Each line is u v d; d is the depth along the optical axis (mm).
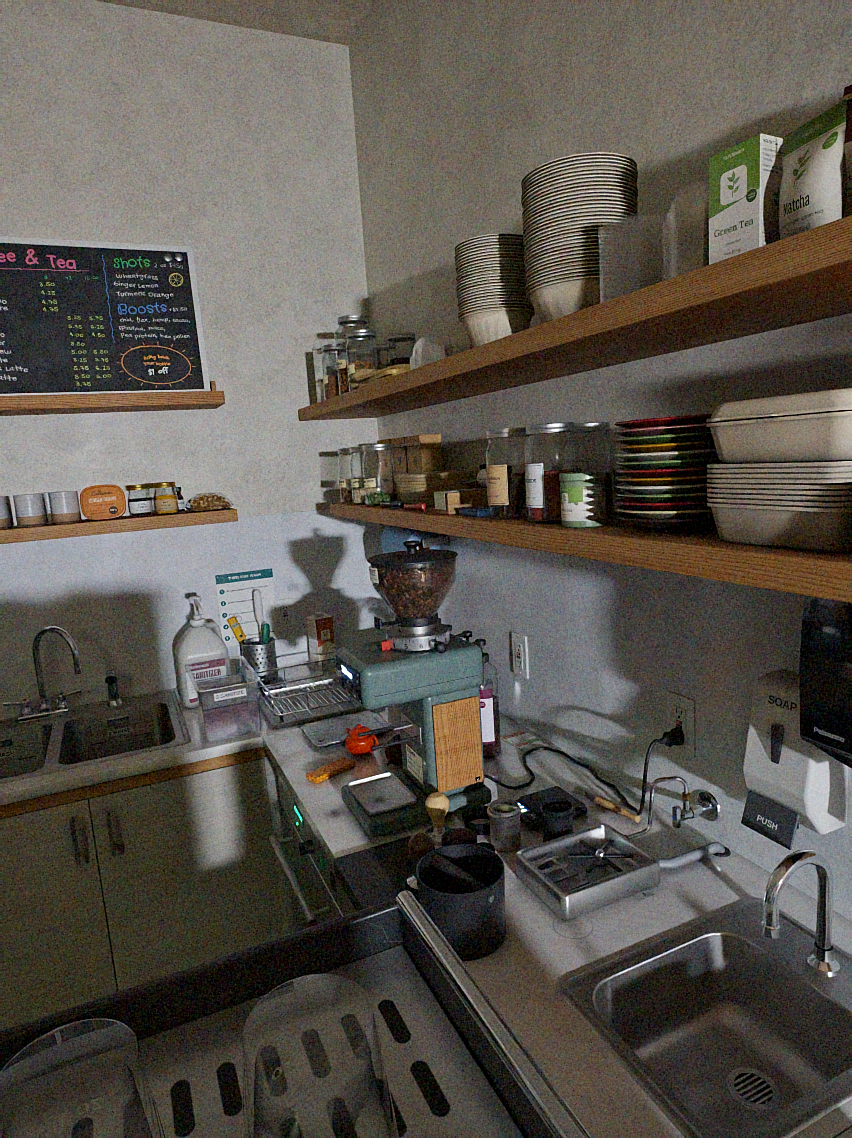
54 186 2146
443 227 1992
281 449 2522
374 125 2336
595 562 1533
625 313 938
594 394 1484
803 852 933
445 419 2133
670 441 963
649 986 1018
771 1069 977
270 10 2233
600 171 1098
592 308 997
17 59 2071
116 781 1835
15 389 2120
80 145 2161
